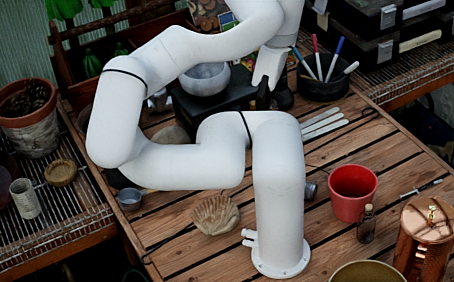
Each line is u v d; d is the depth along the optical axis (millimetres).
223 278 1285
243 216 1412
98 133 1048
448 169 1472
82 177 1551
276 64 1216
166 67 1103
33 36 1734
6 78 1763
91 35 1831
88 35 1826
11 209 2065
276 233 1201
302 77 1624
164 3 1675
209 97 1509
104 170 1481
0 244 1725
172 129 1485
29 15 1690
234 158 1115
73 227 1440
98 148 1049
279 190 1109
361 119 1635
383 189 1441
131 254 1721
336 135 1594
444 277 1239
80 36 1814
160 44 1100
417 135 2382
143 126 1676
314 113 1666
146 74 1059
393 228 1351
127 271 2285
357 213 1340
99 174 1547
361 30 1706
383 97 1755
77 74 1732
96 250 2323
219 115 1185
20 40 1719
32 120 1508
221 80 1475
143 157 1144
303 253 1306
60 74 1726
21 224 2124
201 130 1177
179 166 1110
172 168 1111
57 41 1549
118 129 1046
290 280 1270
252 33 1065
